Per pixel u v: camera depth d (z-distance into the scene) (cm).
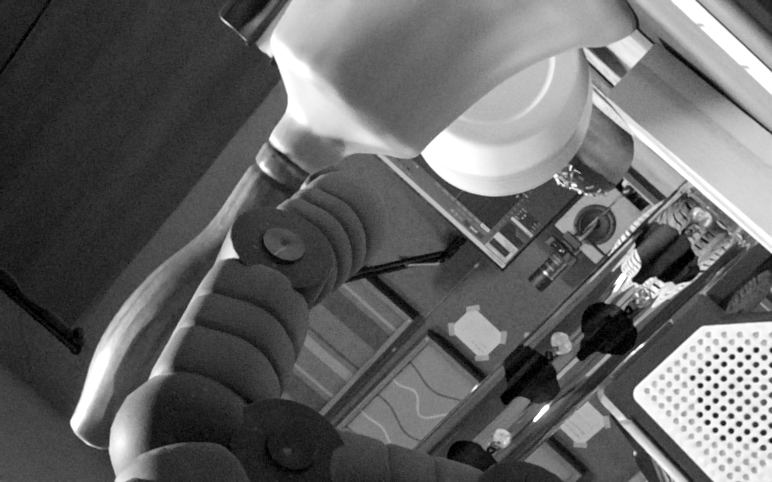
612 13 21.7
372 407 298.7
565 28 22.2
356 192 16.9
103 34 286.2
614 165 58.2
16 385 316.1
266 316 14.5
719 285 33.5
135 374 25.9
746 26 15.3
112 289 308.0
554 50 23.3
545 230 283.1
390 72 22.5
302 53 23.1
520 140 32.5
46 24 282.9
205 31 278.5
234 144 290.4
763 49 15.5
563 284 286.3
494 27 22.0
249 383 13.7
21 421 303.4
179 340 13.9
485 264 288.3
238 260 15.1
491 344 294.1
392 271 267.6
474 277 289.7
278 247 15.4
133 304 26.0
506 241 259.5
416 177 258.9
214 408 13.2
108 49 285.0
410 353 291.5
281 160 24.7
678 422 33.4
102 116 288.9
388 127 23.2
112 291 308.2
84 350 314.8
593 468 299.3
